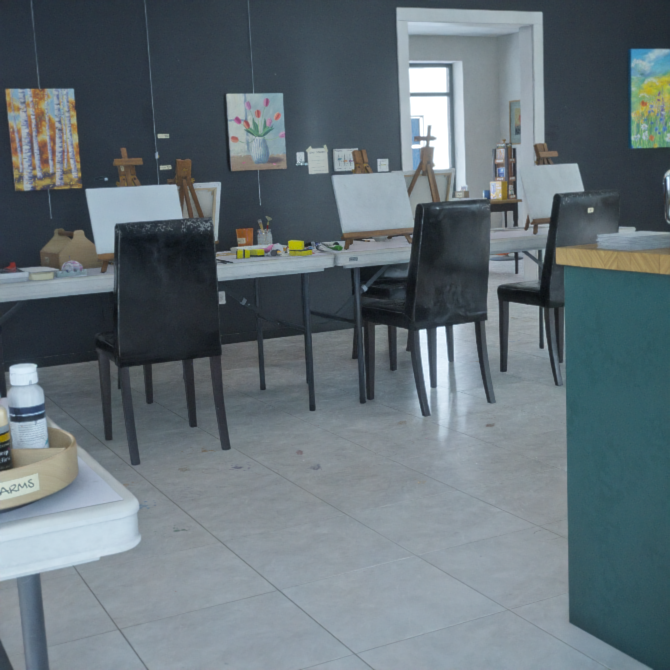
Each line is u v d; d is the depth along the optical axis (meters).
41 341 6.378
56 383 5.852
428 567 2.893
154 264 4.003
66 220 6.359
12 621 2.668
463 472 3.774
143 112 6.498
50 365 6.408
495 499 3.452
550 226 5.050
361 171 5.072
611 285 2.230
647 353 2.156
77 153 6.307
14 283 4.102
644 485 2.210
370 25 7.156
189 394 4.615
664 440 2.141
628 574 2.289
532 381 5.286
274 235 7.013
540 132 7.912
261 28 6.792
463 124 12.788
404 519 3.299
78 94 6.301
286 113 6.946
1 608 2.754
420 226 4.503
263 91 6.851
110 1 6.322
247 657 2.405
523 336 6.672
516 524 3.205
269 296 7.051
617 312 2.223
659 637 2.223
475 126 12.863
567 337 2.383
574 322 2.354
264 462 4.033
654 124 8.402
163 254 4.009
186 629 2.571
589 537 2.395
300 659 2.383
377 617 2.586
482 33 12.457
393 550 3.035
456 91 12.841
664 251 2.138
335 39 7.046
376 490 3.612
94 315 6.511
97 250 4.328
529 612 2.572
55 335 6.413
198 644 2.485
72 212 6.370
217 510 3.479
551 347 5.147
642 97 8.309
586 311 2.313
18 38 6.102
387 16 7.208
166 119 6.572
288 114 6.954
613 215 5.158
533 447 4.060
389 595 2.716
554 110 7.970
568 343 2.382
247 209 6.900
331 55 7.047
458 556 2.964
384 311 4.802
